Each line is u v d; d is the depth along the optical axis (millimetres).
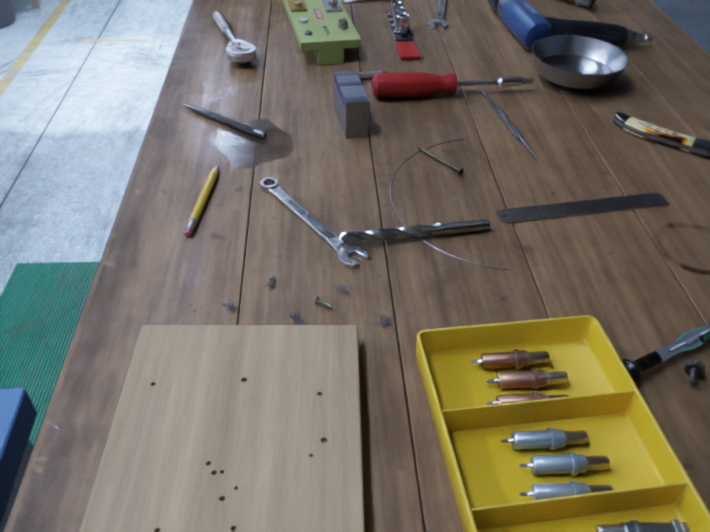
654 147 694
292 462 382
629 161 672
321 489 370
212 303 504
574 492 377
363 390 445
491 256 554
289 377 429
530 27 844
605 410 429
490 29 923
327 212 594
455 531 373
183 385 422
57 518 372
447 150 679
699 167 666
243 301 506
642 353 477
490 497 386
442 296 516
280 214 590
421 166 655
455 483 377
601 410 428
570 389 447
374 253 553
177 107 732
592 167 661
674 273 544
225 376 428
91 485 388
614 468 403
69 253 1924
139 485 369
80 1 3410
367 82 790
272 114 726
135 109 2574
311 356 443
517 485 392
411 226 562
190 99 747
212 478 373
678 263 553
